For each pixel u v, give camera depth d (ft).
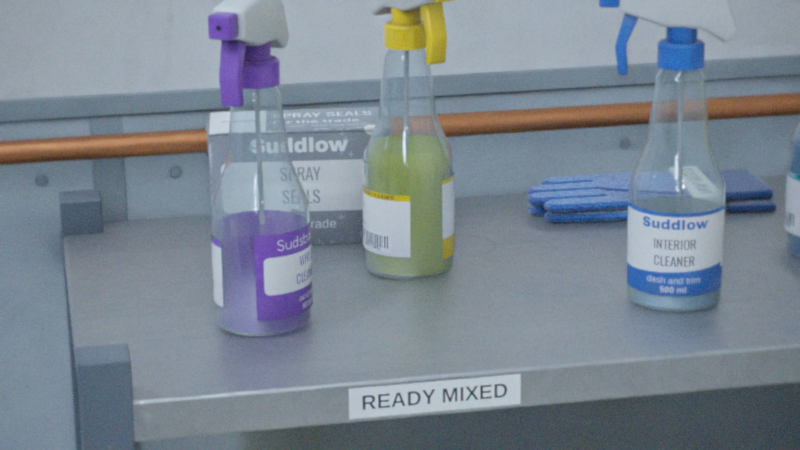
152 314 4.709
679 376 4.417
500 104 5.847
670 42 4.560
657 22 4.539
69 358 5.812
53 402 5.842
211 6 5.597
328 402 4.265
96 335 4.573
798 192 5.003
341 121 5.200
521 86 5.832
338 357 4.412
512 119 5.672
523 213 5.482
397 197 4.858
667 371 4.407
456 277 4.947
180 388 4.244
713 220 4.619
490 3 5.759
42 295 5.738
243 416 4.235
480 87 5.808
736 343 4.464
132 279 4.967
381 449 6.101
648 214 4.616
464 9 5.749
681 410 6.271
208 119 5.683
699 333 4.531
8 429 5.839
